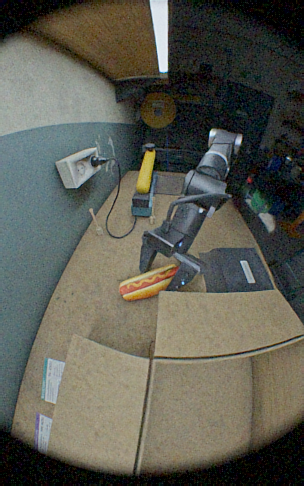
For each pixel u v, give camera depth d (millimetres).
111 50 137
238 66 627
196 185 183
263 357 119
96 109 318
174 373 151
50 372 131
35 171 186
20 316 156
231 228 425
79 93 214
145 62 210
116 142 565
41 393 93
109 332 210
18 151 135
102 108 350
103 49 128
